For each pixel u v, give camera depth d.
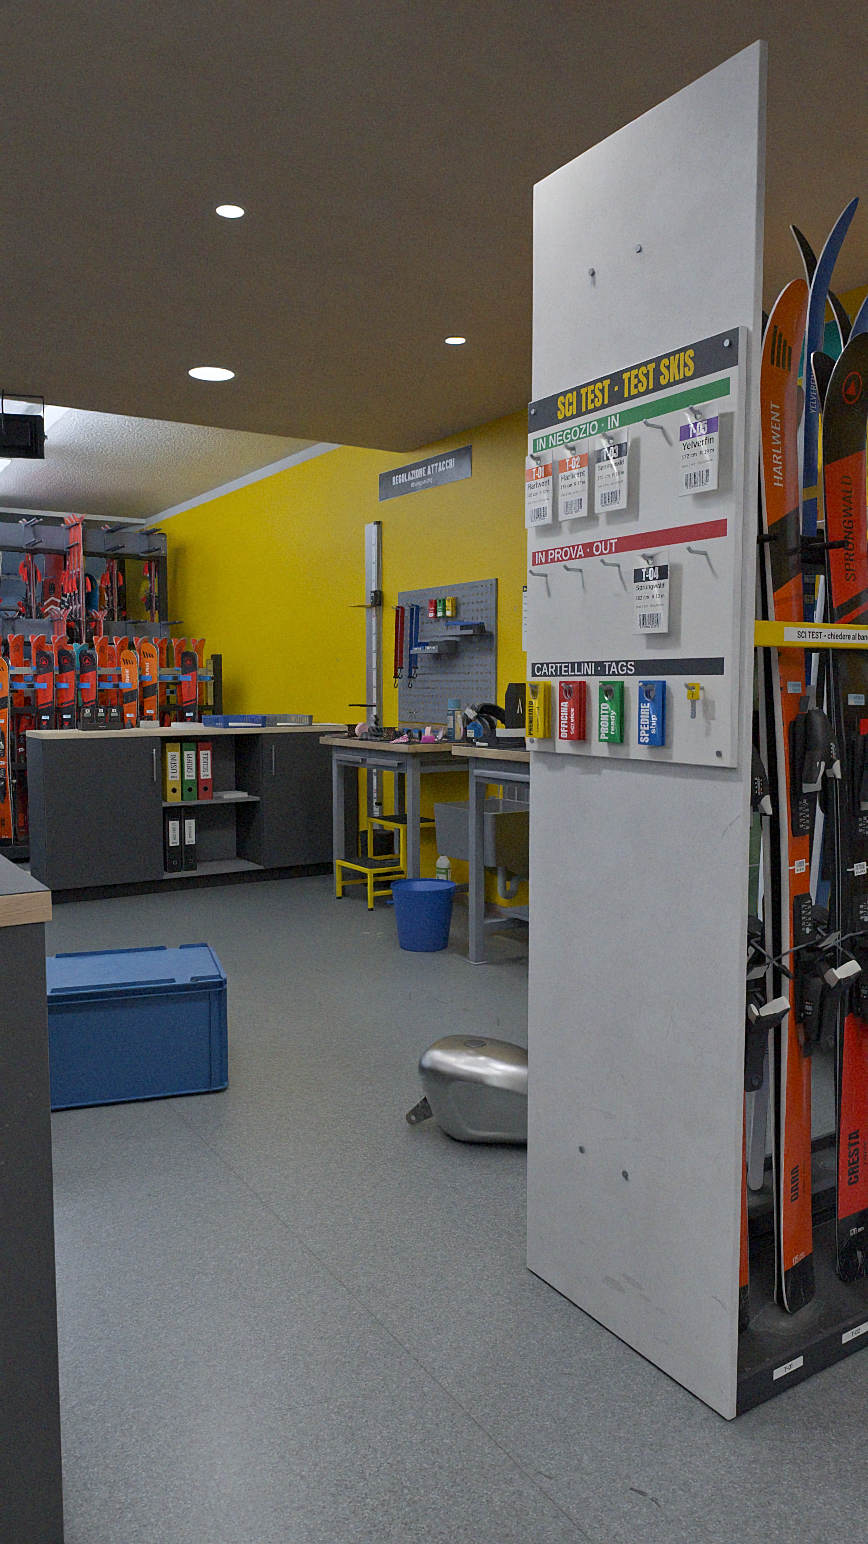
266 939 4.619
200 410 4.747
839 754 1.872
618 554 1.685
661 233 1.598
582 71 2.125
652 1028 1.691
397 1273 1.999
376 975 4.045
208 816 6.129
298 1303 1.903
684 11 1.936
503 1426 1.587
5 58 2.077
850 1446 1.544
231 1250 2.082
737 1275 1.578
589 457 1.733
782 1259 1.805
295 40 2.021
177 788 5.682
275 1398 1.650
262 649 7.326
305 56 2.072
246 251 3.005
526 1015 3.553
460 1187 2.340
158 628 8.297
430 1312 1.875
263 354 3.943
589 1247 1.850
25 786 6.828
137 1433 1.574
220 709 7.421
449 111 2.272
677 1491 1.458
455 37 2.012
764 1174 2.331
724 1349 1.591
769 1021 1.651
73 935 4.700
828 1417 1.605
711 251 1.517
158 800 5.561
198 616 8.366
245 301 3.397
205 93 2.201
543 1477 1.485
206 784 5.768
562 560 1.803
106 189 2.627
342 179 2.578
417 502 5.530
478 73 2.131
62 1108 2.774
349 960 4.265
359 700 6.166
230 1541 1.375
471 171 2.539
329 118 2.300
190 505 8.406
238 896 5.557
